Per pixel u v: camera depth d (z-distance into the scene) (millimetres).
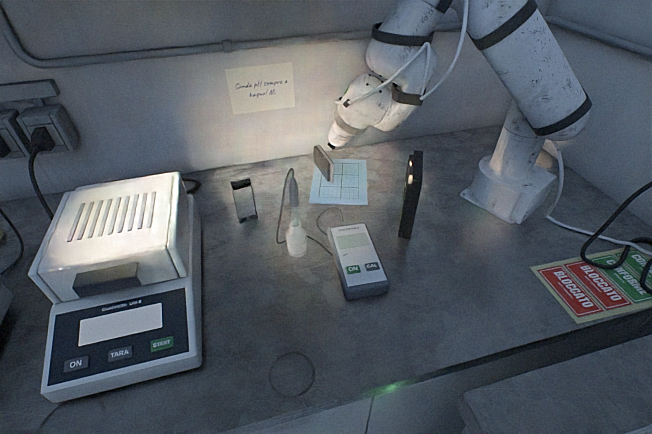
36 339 561
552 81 504
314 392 496
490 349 539
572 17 817
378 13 775
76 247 508
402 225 692
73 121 755
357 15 767
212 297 616
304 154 959
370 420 711
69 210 569
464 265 662
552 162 912
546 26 473
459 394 755
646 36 681
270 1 707
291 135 912
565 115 534
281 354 537
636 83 712
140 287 542
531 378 506
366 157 941
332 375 513
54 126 699
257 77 795
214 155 891
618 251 682
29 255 695
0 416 478
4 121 670
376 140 991
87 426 467
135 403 488
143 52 692
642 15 681
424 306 597
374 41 605
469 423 489
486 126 1058
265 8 713
